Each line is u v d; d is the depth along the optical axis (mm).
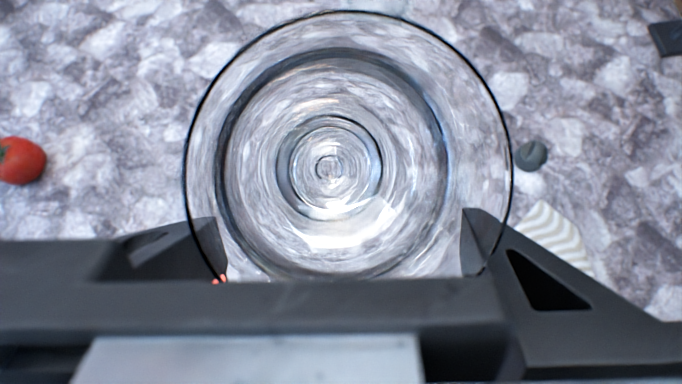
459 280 51
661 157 556
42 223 531
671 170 550
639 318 73
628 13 630
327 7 634
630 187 543
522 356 69
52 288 53
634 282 505
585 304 78
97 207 538
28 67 605
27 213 535
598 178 547
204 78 596
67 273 55
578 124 571
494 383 54
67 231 528
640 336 70
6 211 536
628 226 527
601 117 575
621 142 563
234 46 613
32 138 569
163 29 623
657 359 66
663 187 543
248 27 623
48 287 53
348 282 51
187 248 85
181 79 596
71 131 572
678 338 69
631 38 616
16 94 591
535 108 579
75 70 602
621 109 579
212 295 51
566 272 83
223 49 612
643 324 72
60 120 577
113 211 536
